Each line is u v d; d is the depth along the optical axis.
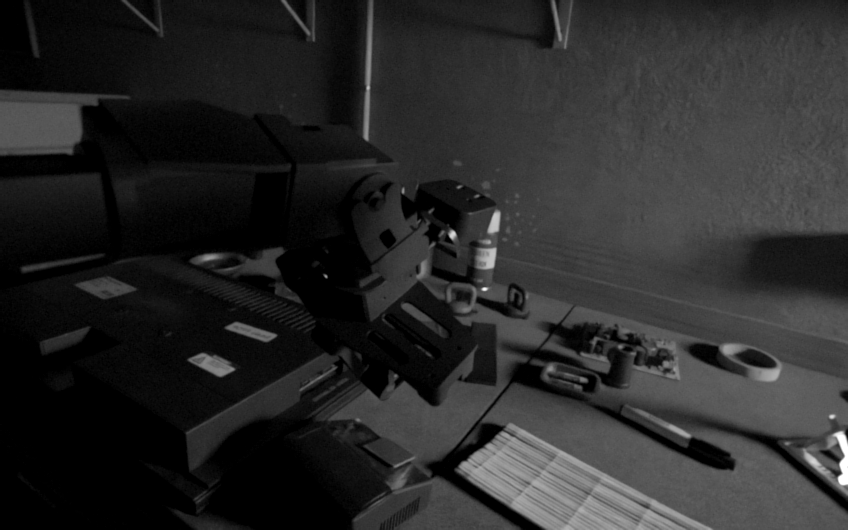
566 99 0.954
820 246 0.803
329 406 0.600
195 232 0.189
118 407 0.526
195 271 0.850
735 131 0.826
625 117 0.908
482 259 1.016
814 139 0.776
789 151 0.795
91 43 1.728
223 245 0.197
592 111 0.935
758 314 0.871
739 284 0.875
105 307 0.694
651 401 0.693
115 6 1.610
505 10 0.974
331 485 0.434
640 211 0.932
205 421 0.482
